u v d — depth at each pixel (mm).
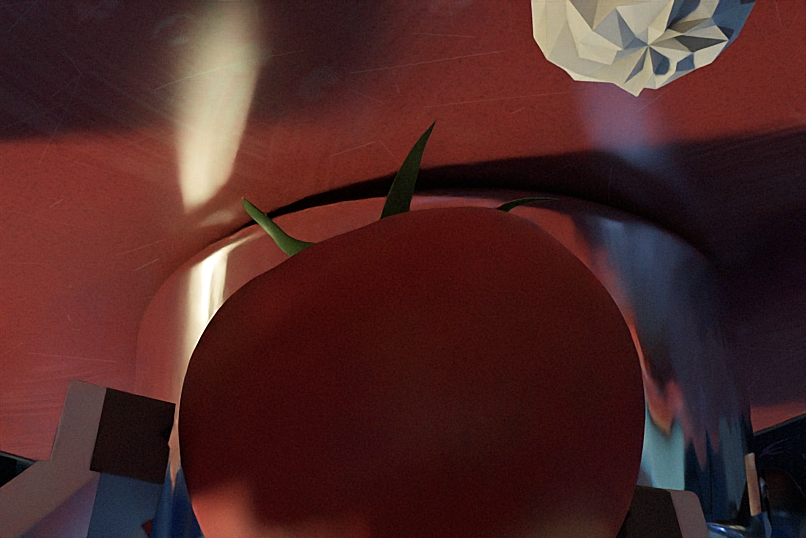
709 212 377
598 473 133
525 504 126
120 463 141
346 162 355
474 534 125
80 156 355
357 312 134
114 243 399
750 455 349
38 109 334
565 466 128
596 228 350
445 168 357
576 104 328
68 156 355
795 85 318
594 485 133
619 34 245
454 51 310
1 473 2128
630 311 338
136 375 407
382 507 125
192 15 299
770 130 337
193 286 378
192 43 309
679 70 261
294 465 129
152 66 317
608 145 345
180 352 369
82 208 380
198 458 141
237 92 326
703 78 317
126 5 296
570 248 343
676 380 333
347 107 332
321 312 136
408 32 304
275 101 330
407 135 343
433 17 298
